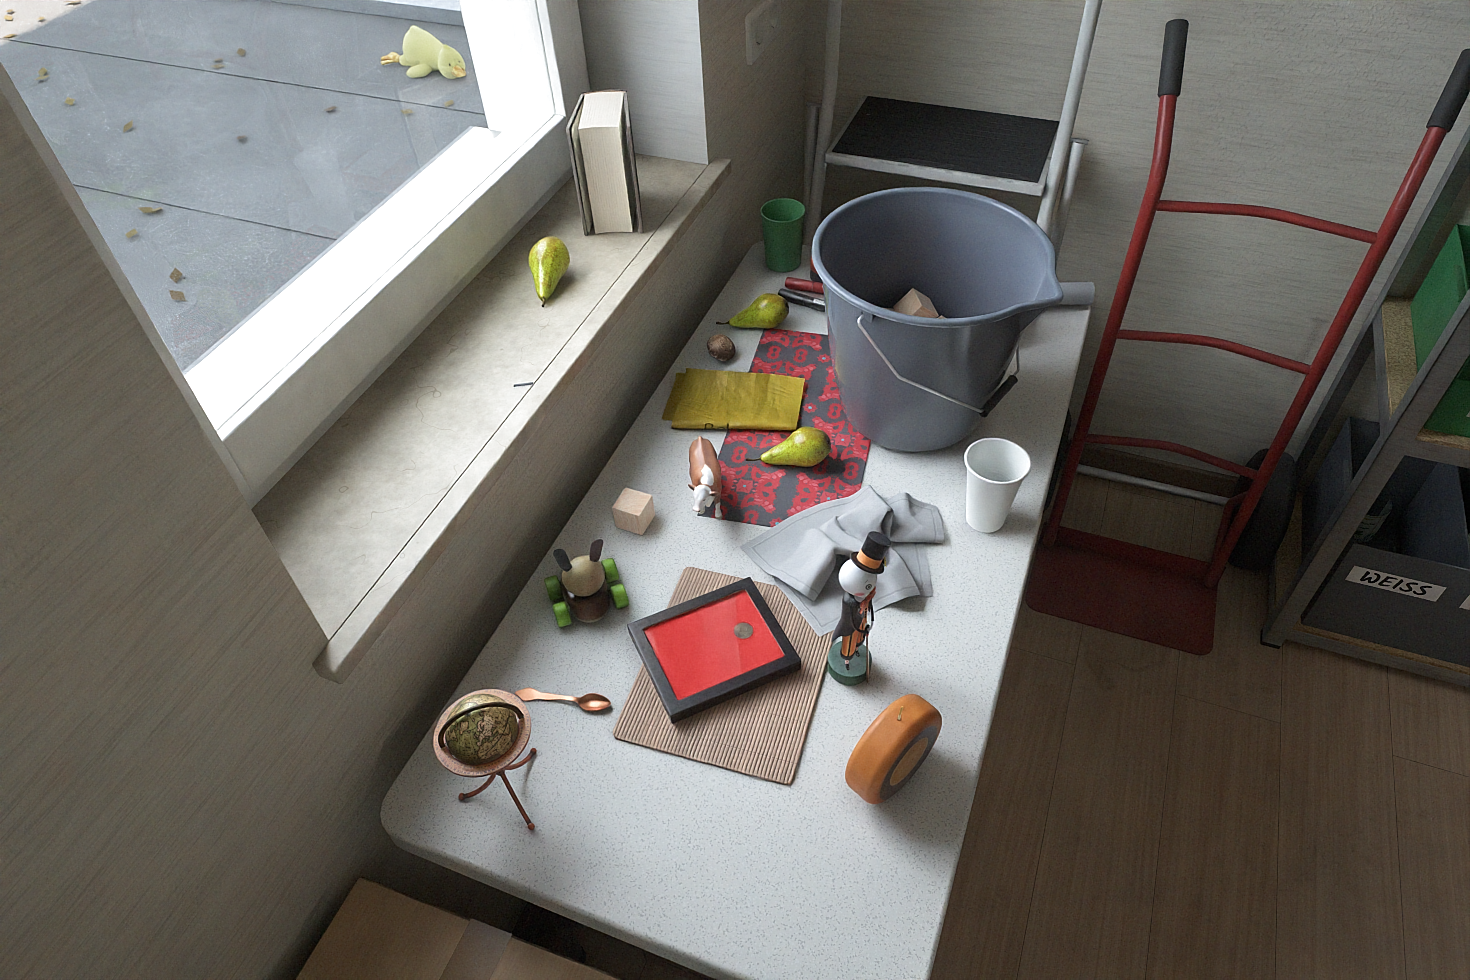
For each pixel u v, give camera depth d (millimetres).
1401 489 2068
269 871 992
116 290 678
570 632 1209
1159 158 1537
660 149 1628
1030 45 1774
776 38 1769
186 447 766
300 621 943
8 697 677
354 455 1174
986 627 1187
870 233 1381
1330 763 1833
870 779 970
